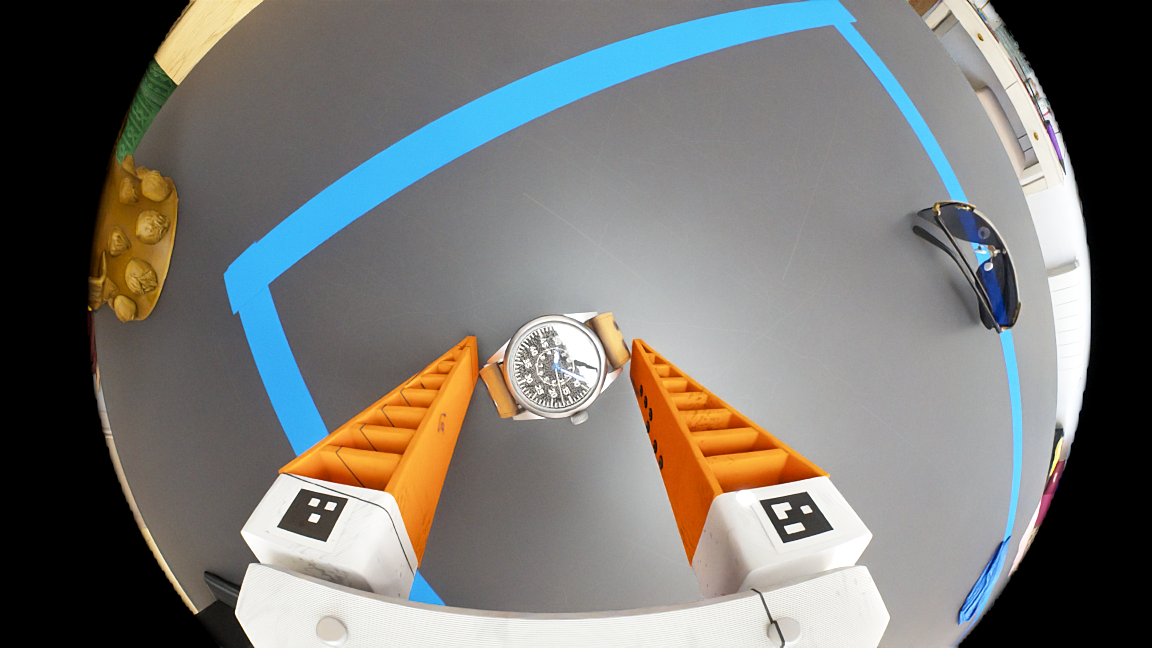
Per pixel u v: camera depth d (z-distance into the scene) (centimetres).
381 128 21.8
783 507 7.3
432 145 21.9
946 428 22.9
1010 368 24.5
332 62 22.1
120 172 9.9
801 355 22.3
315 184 21.1
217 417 18.6
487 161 22.1
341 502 6.6
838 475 21.7
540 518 20.1
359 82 22.1
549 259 21.7
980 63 83.6
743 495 7.8
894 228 24.2
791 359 22.2
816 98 24.8
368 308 20.6
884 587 20.9
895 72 26.7
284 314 20.0
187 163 20.1
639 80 23.5
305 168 21.1
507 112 22.5
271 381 19.4
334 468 8.4
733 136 23.6
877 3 28.6
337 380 19.9
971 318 24.3
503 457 20.3
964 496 22.5
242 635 10.9
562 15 23.8
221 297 19.6
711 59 24.3
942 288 24.1
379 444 9.6
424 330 20.7
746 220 23.0
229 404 18.9
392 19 22.9
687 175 23.0
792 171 23.7
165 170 19.7
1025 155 83.7
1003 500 23.0
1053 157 46.2
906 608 20.8
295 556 5.1
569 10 23.9
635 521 20.4
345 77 22.0
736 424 11.3
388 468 8.5
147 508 14.9
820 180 23.9
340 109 21.7
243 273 19.9
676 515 10.3
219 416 18.6
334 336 20.2
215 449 18.2
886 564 21.2
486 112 22.4
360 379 20.1
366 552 5.7
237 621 12.5
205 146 20.5
